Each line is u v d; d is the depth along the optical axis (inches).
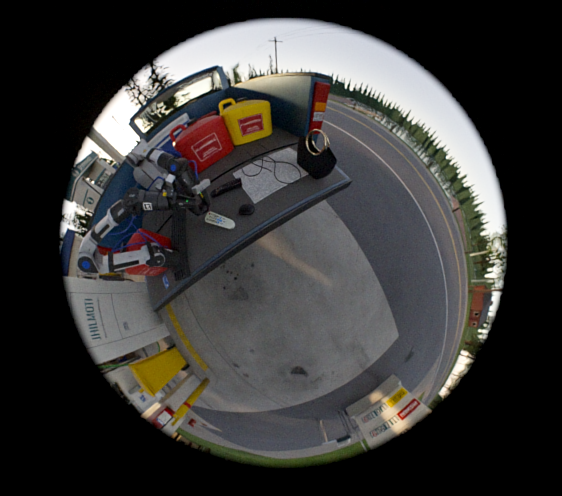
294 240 51.39
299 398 26.66
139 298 25.91
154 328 25.18
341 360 35.09
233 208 18.34
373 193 58.52
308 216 54.10
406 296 41.12
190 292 45.41
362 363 32.44
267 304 44.88
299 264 48.85
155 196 6.36
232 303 44.82
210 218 17.07
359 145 75.31
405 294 41.58
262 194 18.67
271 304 44.87
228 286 46.74
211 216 17.09
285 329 41.83
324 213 54.46
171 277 15.38
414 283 42.51
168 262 12.33
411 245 49.20
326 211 54.73
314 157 15.87
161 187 12.58
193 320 41.40
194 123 10.80
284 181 19.31
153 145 13.62
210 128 13.24
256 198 18.49
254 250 50.60
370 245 50.12
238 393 27.14
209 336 39.56
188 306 43.34
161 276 15.33
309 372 34.08
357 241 50.77
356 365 32.60
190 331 39.30
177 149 12.17
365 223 53.11
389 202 57.21
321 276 47.38
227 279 47.52
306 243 50.98
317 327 41.61
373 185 60.43
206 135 14.11
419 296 39.33
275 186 19.05
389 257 48.11
